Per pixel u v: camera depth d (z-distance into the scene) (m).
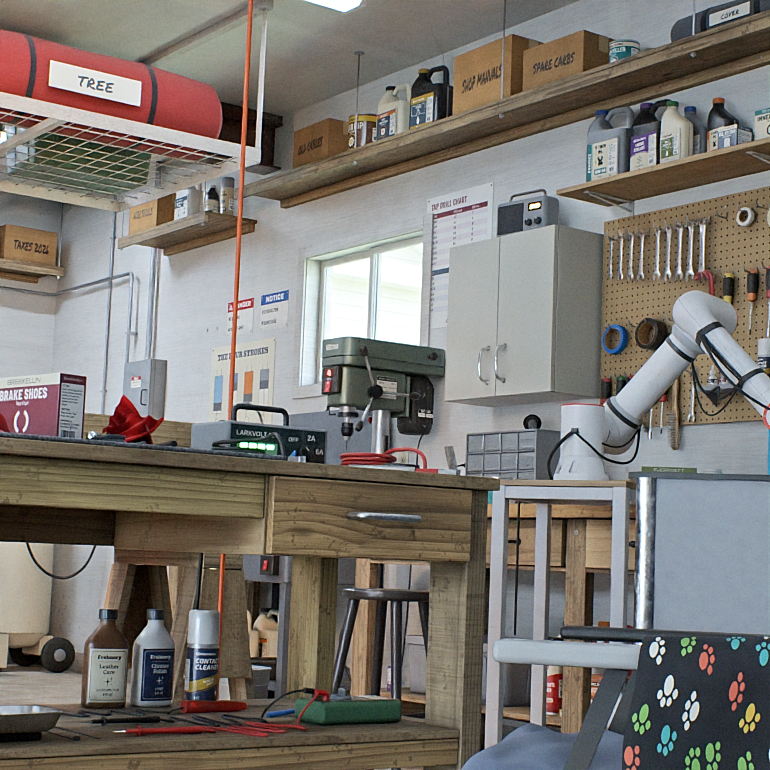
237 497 2.033
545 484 3.946
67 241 9.432
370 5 5.935
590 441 4.051
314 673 2.544
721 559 2.518
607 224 5.524
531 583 5.699
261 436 2.423
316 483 2.089
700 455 5.086
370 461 2.406
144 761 1.927
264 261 7.492
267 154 7.495
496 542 3.987
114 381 8.709
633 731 1.683
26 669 8.747
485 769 1.821
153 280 8.359
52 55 5.514
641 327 5.263
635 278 5.382
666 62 5.138
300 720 2.251
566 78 5.391
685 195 5.256
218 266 7.860
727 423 5.005
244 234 7.667
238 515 2.032
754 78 5.053
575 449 4.052
